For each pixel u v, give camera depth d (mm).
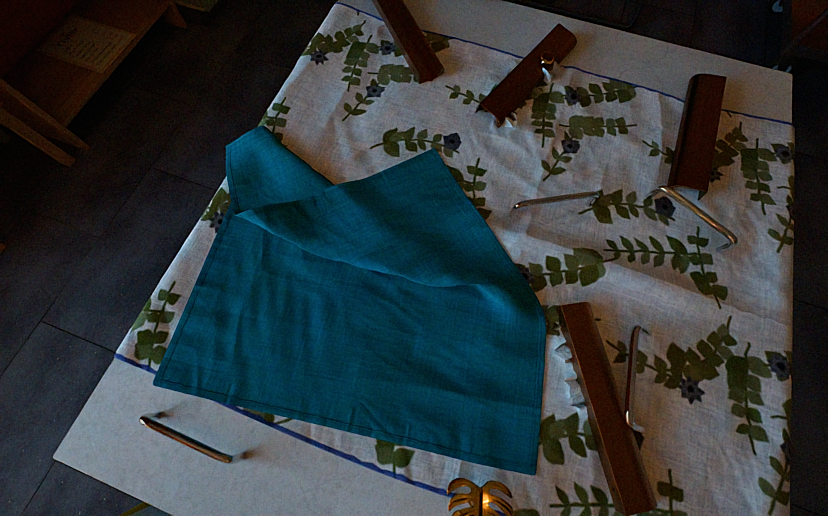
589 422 386
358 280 439
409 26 577
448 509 335
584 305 416
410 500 364
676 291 426
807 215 1306
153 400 395
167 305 428
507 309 417
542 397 396
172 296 431
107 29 1442
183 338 415
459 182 487
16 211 1304
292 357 408
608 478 365
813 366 1129
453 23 589
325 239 452
